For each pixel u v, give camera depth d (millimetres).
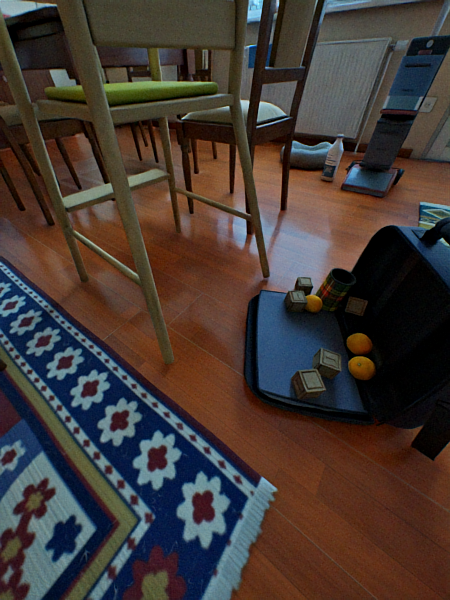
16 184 1715
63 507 429
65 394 579
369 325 694
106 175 1346
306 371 519
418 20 1541
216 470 459
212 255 1008
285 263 956
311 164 1768
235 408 553
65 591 359
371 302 682
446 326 402
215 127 914
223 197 1459
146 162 2053
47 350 671
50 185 598
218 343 685
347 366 593
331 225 1174
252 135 845
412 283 523
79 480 456
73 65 937
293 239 1087
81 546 393
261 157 2088
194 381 603
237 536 394
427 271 482
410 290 527
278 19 680
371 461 473
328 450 489
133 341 696
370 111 1878
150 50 583
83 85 311
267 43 675
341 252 1003
